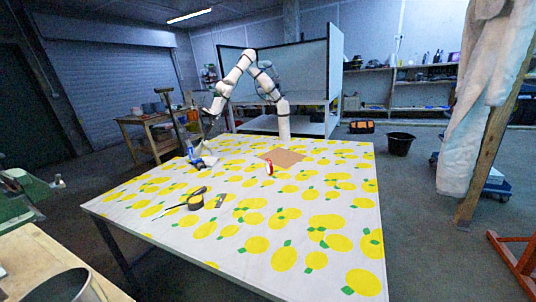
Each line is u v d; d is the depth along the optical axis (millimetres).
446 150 1244
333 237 619
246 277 524
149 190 995
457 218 1402
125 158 3365
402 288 1065
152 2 3605
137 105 4550
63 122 3487
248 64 1234
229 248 616
